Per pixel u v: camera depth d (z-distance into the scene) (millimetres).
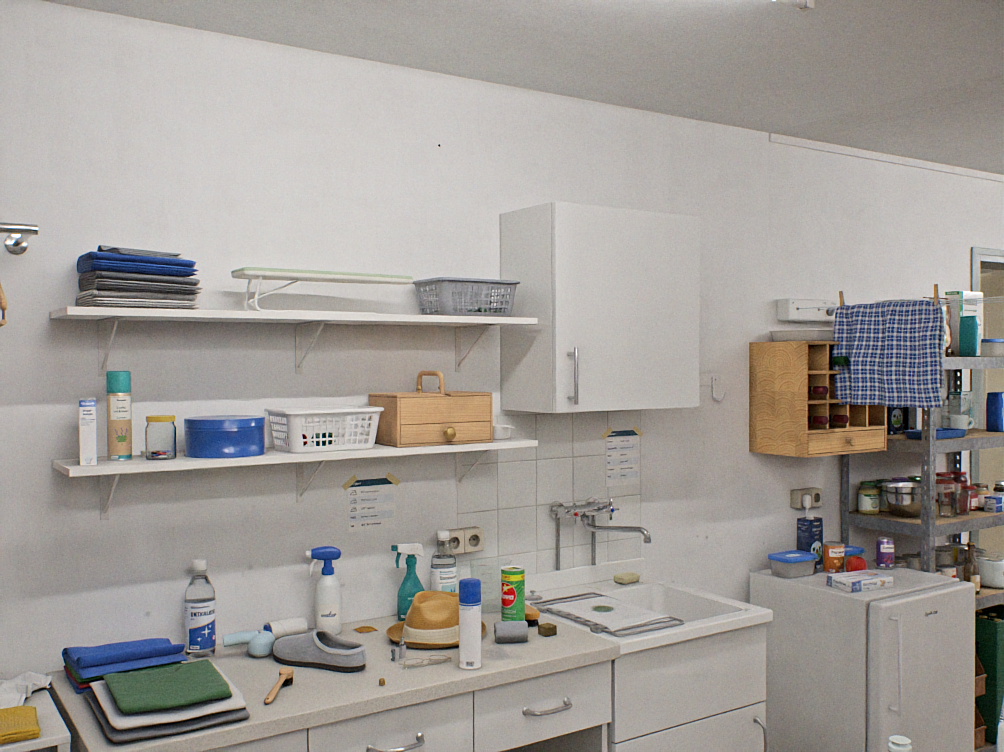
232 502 2610
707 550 3593
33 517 2343
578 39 2635
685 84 3073
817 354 3569
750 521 3717
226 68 2583
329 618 2649
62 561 2380
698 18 2477
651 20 2490
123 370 2451
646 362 3017
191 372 2545
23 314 2324
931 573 3619
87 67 2394
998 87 3123
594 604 2932
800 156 3842
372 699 2174
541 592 3144
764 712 2934
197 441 2371
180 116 2519
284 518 2691
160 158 2493
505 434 2884
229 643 2449
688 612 3139
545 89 3123
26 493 2333
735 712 2865
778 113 3442
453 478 2988
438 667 2383
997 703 3930
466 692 2312
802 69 2918
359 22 2495
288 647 2410
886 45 2697
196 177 2544
